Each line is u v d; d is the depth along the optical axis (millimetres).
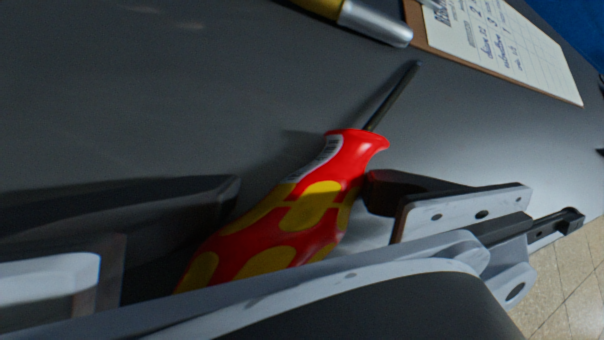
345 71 115
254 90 86
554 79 347
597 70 732
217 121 76
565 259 1236
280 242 61
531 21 387
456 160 147
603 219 1840
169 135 68
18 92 54
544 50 365
